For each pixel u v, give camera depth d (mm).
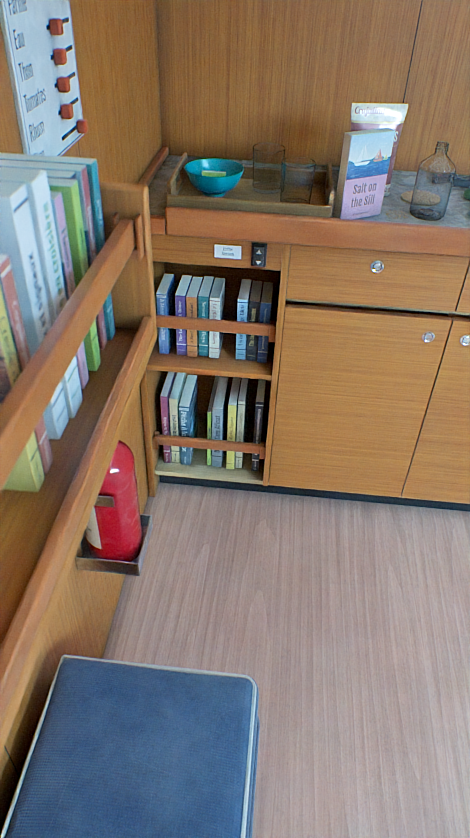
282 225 1296
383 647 1534
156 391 1771
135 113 1349
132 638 1529
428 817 1242
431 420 1610
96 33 1047
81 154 1029
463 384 1529
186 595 1631
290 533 1808
